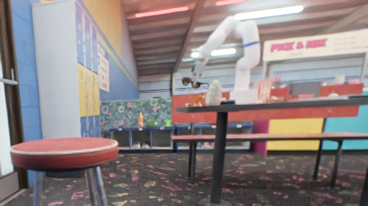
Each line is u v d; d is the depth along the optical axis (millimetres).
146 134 4548
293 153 3571
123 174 2998
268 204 1908
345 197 1969
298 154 3558
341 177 2471
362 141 3284
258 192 2173
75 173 2926
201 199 2077
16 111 2418
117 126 4667
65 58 2631
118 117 4625
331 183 2173
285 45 3665
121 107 4569
